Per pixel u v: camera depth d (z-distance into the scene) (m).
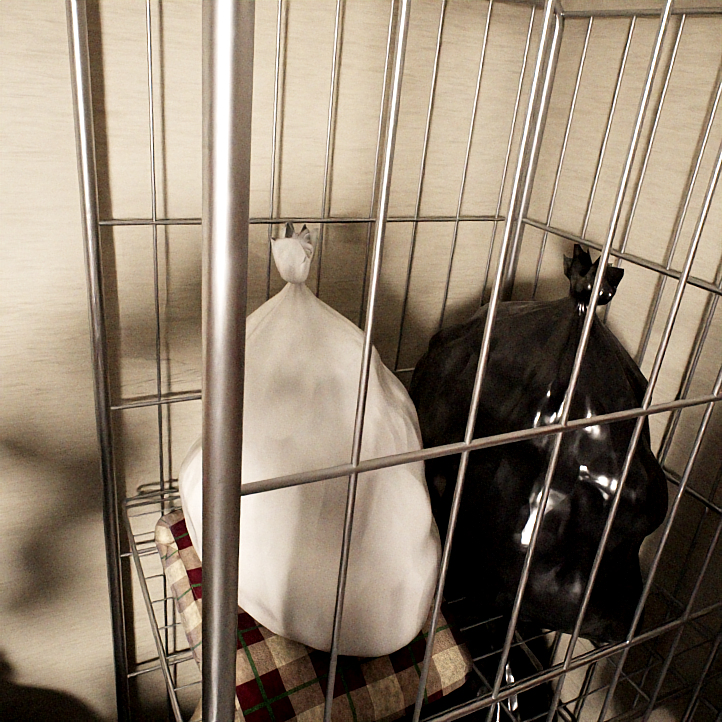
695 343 1.011
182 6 0.920
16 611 1.186
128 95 0.935
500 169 1.270
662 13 0.396
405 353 1.348
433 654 0.812
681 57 0.984
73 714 1.340
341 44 1.039
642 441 0.814
